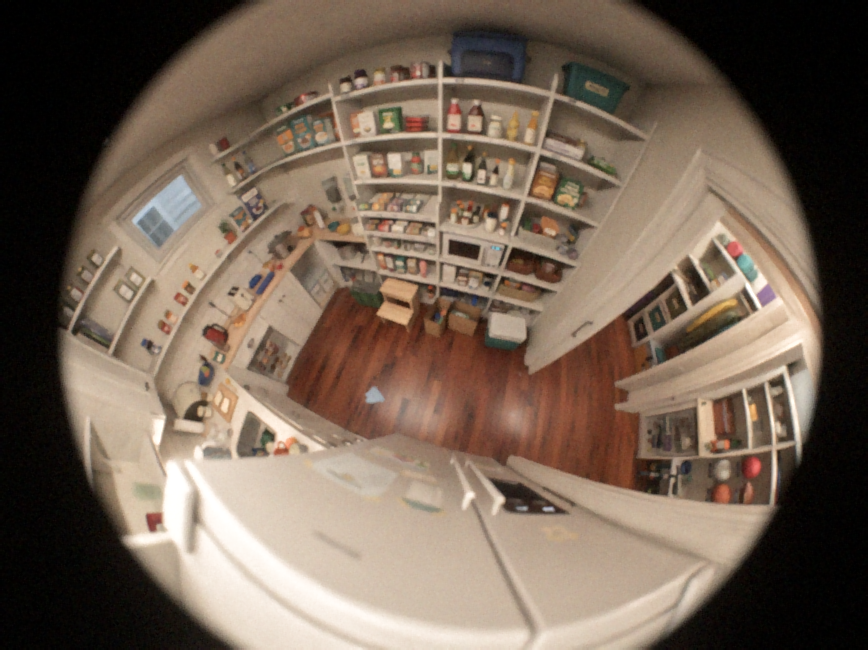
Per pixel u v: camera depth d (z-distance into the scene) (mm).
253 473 185
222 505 85
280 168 1175
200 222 668
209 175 564
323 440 967
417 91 660
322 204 1667
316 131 756
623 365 1908
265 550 72
